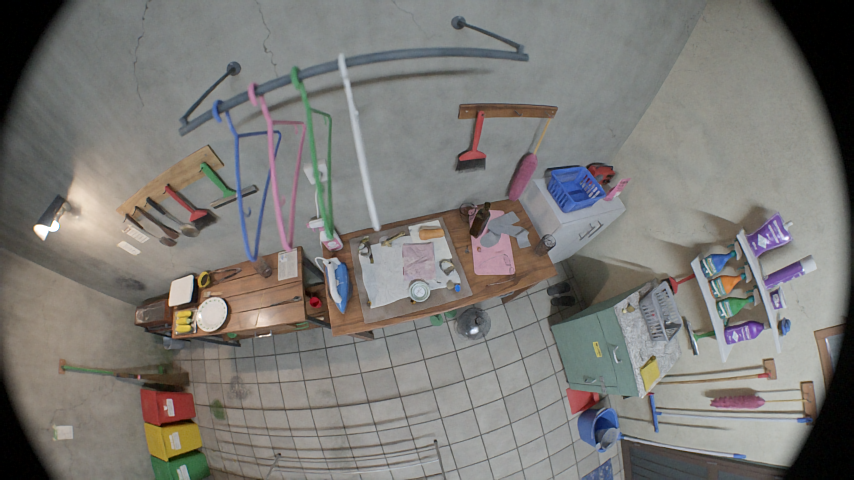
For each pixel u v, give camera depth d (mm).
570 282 1833
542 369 1504
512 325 1687
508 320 1707
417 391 1479
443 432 1322
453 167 967
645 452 736
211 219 775
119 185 367
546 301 1763
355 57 254
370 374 1538
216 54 281
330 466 1156
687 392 583
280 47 352
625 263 1222
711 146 409
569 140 921
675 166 669
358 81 522
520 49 274
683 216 695
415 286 1049
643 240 1031
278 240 1089
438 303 1026
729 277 390
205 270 1091
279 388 1443
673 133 607
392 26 392
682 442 467
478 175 1055
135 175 393
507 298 1661
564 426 1248
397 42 438
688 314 691
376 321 1000
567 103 704
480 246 1159
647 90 588
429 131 760
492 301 1784
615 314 904
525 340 1624
